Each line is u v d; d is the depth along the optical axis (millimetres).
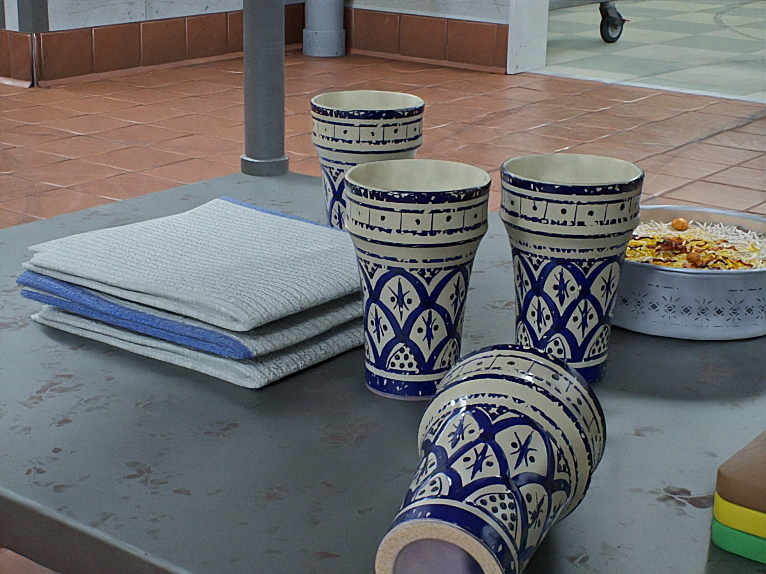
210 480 740
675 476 756
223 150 2736
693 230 1091
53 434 793
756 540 663
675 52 4177
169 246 987
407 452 779
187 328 881
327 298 899
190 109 3149
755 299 953
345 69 3751
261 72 1387
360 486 736
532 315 870
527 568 656
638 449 789
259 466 758
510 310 1020
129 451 773
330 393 860
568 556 668
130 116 3051
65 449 774
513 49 3692
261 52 1381
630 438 803
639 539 686
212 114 3098
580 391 669
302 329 891
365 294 846
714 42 4412
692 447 793
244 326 847
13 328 962
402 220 802
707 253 1016
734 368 915
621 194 832
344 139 1047
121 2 3548
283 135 1421
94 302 924
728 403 857
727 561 666
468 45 3773
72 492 723
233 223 1050
